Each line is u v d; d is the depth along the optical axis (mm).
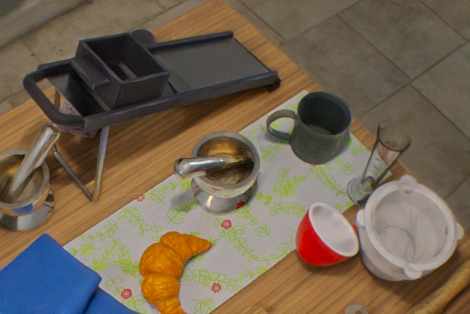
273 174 962
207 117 1018
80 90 830
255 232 919
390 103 2139
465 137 2072
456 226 810
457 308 858
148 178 970
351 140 986
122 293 885
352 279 885
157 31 1107
